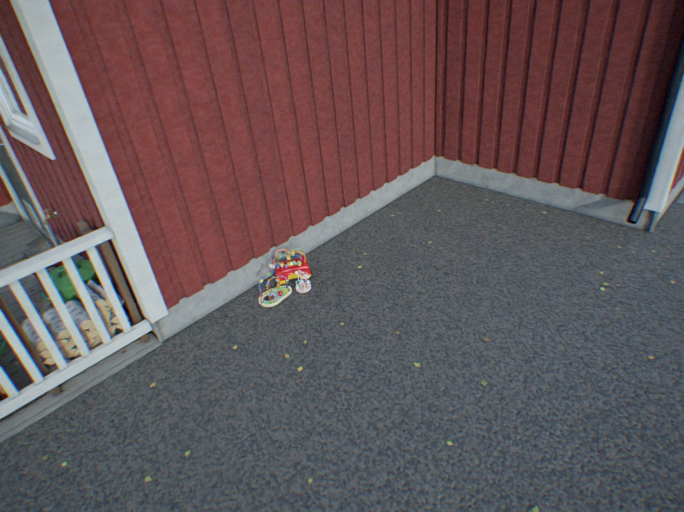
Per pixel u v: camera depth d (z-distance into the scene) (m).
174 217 2.997
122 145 2.640
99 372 3.047
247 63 3.024
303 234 3.928
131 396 2.857
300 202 3.767
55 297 2.658
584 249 3.725
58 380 2.813
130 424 2.682
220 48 2.858
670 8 3.113
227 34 2.882
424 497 2.185
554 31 3.675
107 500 2.309
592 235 3.881
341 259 3.908
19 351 2.610
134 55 2.535
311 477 2.316
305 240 3.969
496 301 3.295
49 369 3.111
